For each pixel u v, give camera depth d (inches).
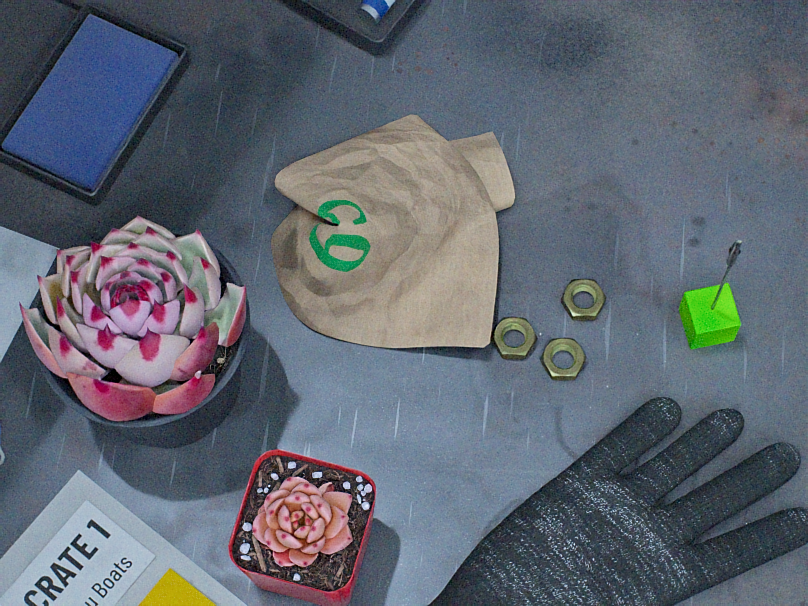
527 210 36.88
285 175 35.63
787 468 33.95
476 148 37.19
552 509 33.37
